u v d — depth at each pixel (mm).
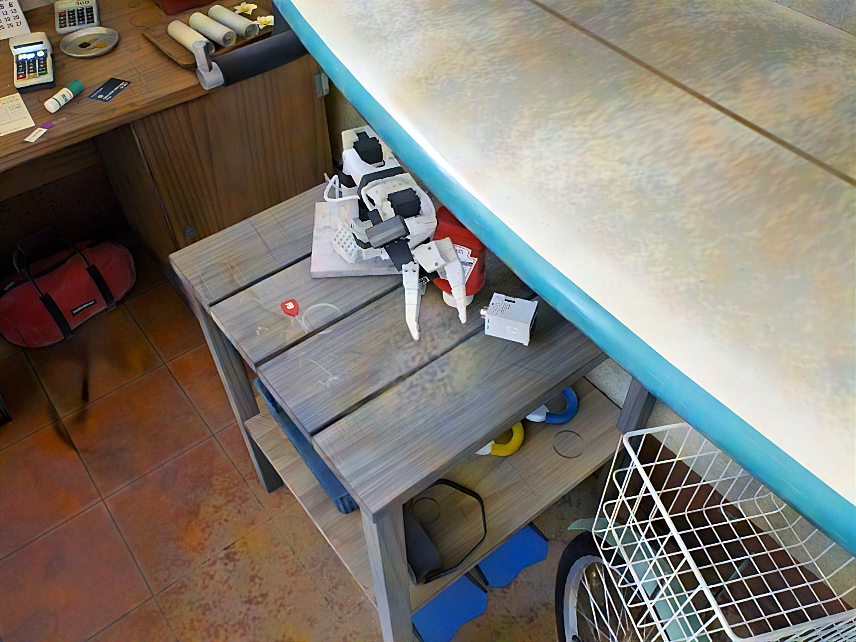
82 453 1862
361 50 705
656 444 1537
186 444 1877
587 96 649
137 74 1629
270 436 1516
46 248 2272
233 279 1174
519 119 629
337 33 725
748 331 480
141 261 2325
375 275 1177
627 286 512
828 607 1344
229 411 1942
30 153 1463
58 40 1734
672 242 532
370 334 1095
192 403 1961
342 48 711
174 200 1763
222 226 1904
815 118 629
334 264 1169
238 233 1247
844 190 567
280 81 1748
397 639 1313
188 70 1638
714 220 546
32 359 2066
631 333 493
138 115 1558
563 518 1731
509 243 555
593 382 1618
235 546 1694
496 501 1414
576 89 656
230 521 1735
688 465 1482
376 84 673
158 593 1624
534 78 667
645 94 651
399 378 1044
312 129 1897
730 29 727
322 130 1920
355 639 1554
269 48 796
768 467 436
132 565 1667
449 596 1607
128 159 1813
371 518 915
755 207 555
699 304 497
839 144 605
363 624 1575
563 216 555
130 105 1547
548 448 1490
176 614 1592
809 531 1287
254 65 791
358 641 1551
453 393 1022
